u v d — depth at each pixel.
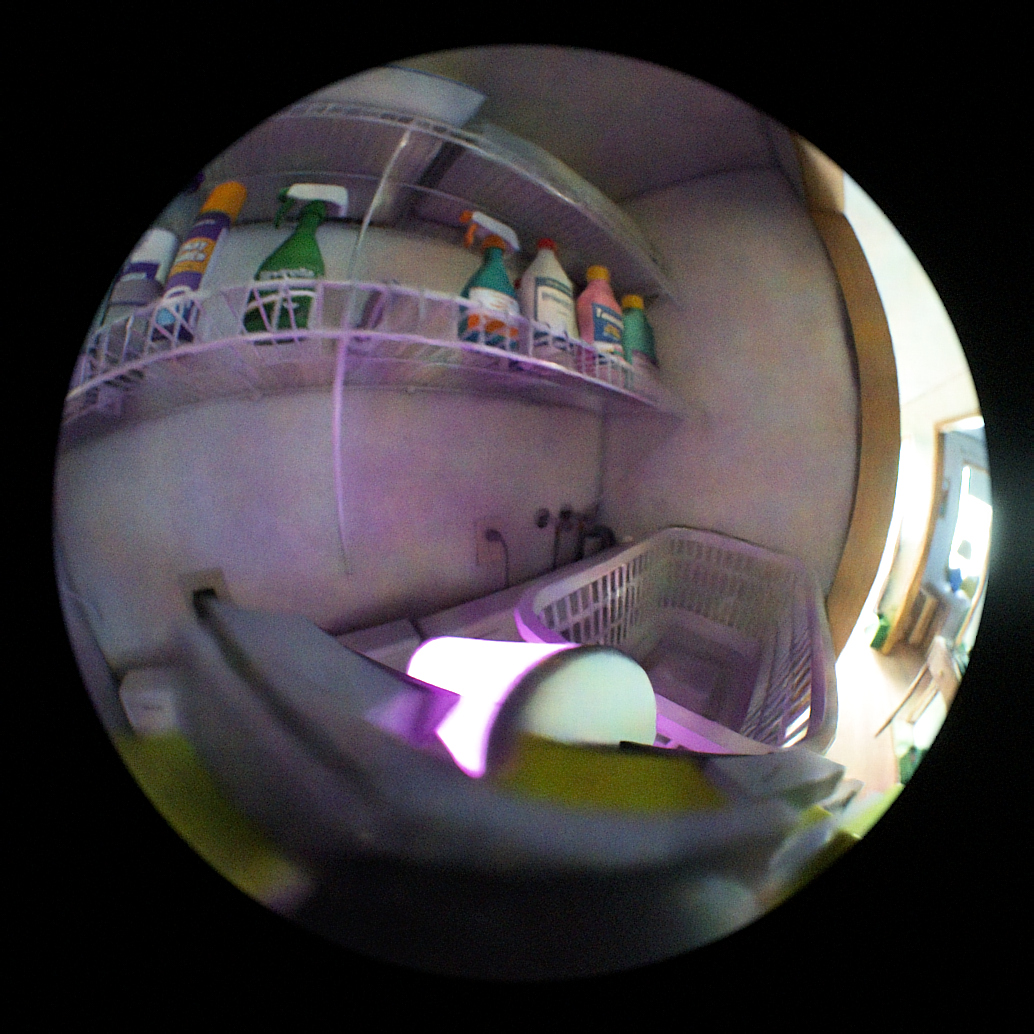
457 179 0.218
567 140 0.270
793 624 0.305
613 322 0.416
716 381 0.560
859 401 0.252
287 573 0.386
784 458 0.458
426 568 0.584
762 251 0.302
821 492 0.387
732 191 0.242
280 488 0.358
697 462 0.656
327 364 0.362
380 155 0.120
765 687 0.272
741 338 0.466
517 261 0.535
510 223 0.357
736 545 0.533
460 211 0.308
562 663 0.093
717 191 0.277
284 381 0.319
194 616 0.239
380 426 0.460
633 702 0.099
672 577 0.648
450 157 0.165
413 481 0.528
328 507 0.426
